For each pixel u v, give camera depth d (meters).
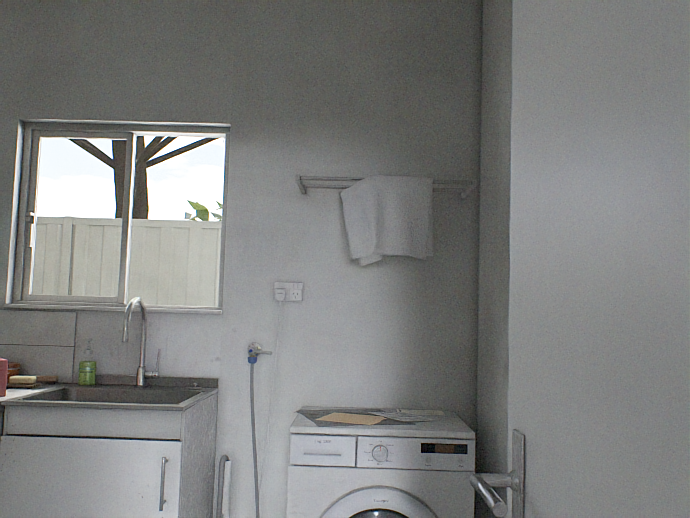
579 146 0.673
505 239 2.300
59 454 2.234
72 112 2.897
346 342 2.799
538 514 0.769
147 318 2.821
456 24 2.901
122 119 2.891
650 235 0.514
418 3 2.911
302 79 2.892
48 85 2.909
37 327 2.815
